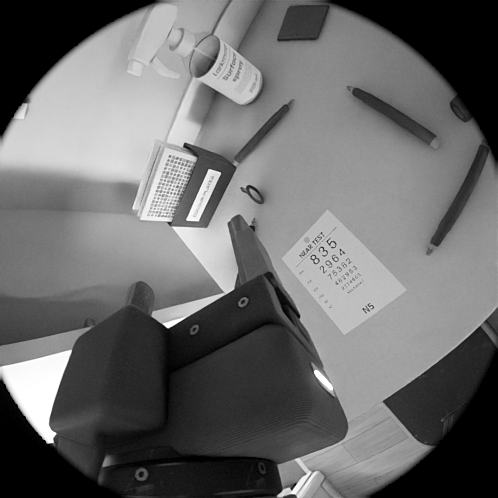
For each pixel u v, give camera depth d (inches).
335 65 11.36
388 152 10.30
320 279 12.84
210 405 2.29
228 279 17.38
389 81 9.83
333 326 12.58
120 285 25.47
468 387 24.58
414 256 9.96
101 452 2.04
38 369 14.30
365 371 11.57
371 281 11.18
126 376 2.28
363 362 11.62
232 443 2.04
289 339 2.51
